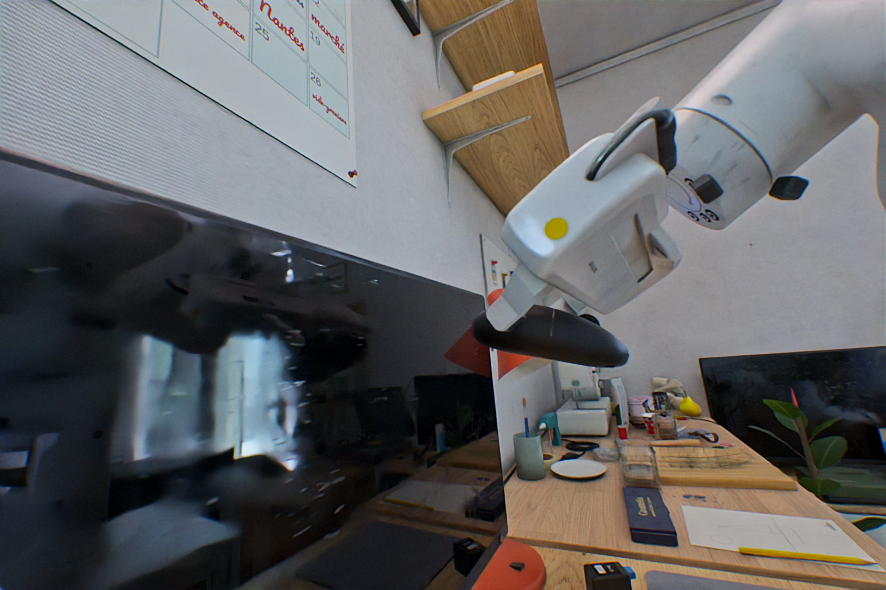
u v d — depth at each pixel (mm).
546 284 201
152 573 130
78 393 120
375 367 259
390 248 605
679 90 1873
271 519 173
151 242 146
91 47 263
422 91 843
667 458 887
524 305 212
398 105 715
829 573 452
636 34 1875
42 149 231
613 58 2007
